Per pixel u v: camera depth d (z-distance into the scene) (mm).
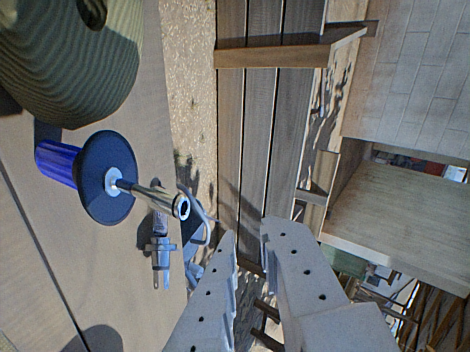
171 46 978
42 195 185
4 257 179
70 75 112
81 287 240
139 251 282
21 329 208
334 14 1974
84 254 230
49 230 198
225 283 88
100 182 127
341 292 68
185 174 1304
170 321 381
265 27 974
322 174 1118
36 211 185
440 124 2546
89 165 120
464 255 3349
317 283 73
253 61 1053
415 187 4534
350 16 2249
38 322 218
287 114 1080
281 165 1210
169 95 1056
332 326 54
